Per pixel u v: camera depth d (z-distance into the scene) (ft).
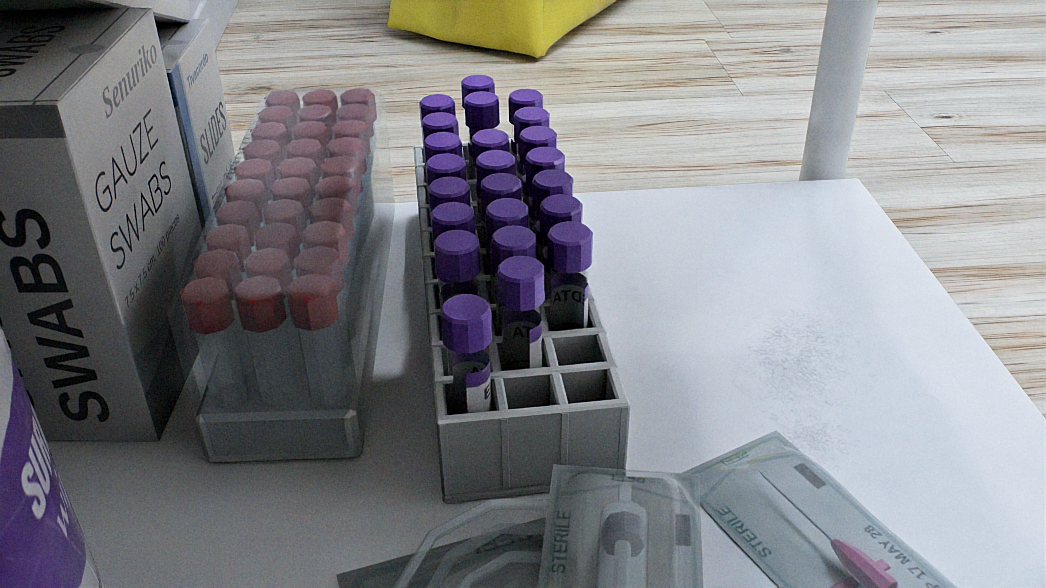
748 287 1.371
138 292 1.063
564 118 3.651
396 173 3.302
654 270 1.408
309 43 4.321
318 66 4.097
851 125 1.590
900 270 1.403
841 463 1.086
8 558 0.603
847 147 1.613
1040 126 3.581
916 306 1.330
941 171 3.291
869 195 1.585
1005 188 3.192
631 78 3.962
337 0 4.806
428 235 1.269
